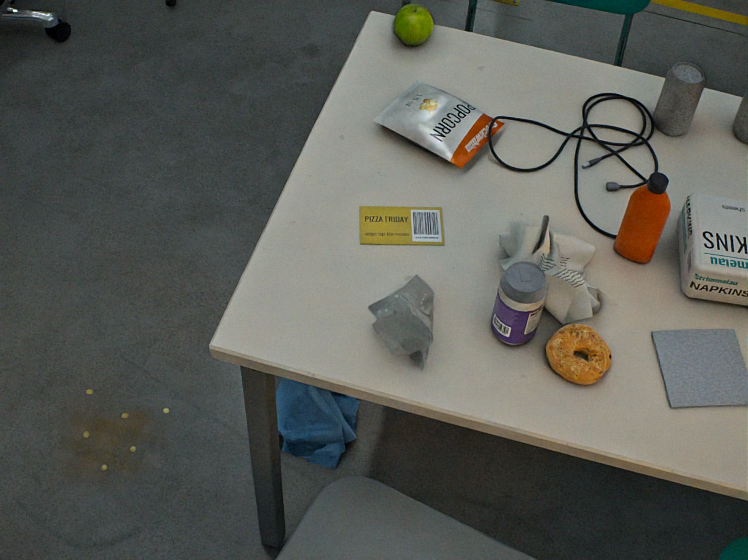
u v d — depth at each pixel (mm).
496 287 1503
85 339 2296
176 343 2302
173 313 2353
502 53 1835
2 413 2166
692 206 1521
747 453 1346
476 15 3090
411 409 1389
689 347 1444
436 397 1382
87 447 2127
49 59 2887
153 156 2661
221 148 2689
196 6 3061
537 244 1509
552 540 2046
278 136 2725
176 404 2204
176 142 2696
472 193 1617
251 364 1419
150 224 2516
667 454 1341
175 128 2729
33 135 2693
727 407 1390
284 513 2058
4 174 2601
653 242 1499
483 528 2057
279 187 2611
